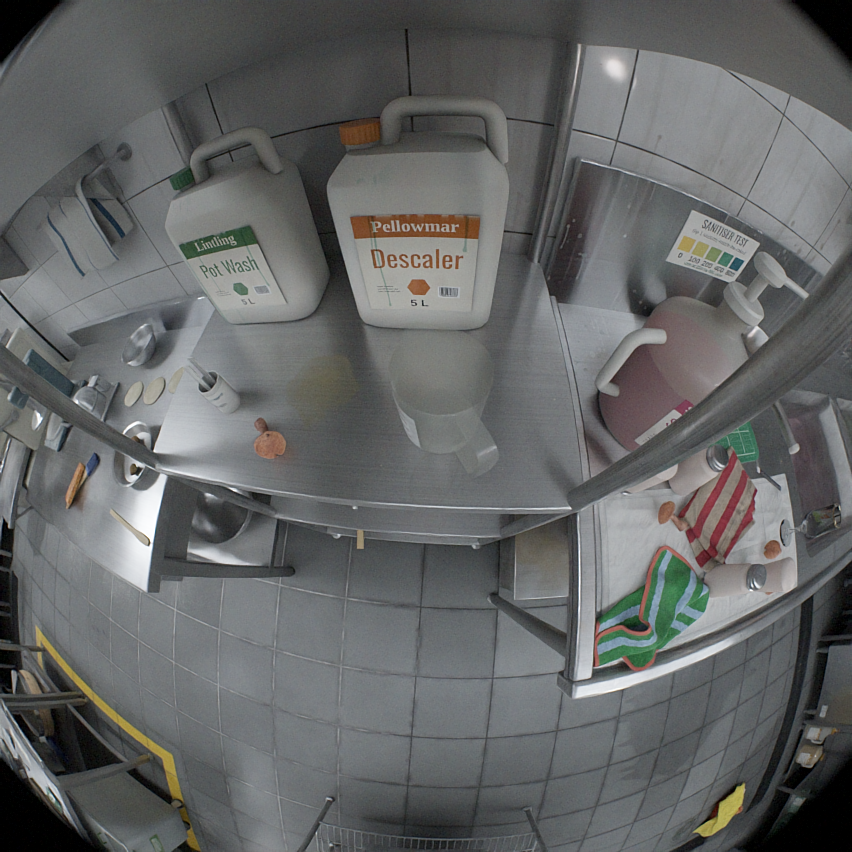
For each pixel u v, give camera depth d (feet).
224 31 0.171
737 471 1.274
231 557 3.057
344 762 2.318
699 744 1.669
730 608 0.939
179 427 1.198
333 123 1.014
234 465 1.110
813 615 2.042
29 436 1.705
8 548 2.859
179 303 1.957
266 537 3.188
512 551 2.940
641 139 0.884
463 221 0.876
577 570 1.129
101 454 1.692
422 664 3.102
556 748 2.314
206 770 1.801
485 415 1.179
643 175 1.021
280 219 0.995
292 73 0.745
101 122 0.245
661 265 1.453
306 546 3.839
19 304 1.494
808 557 0.909
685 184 1.001
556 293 1.827
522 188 1.296
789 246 0.954
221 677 2.819
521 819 1.631
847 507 1.060
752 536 1.097
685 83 0.519
